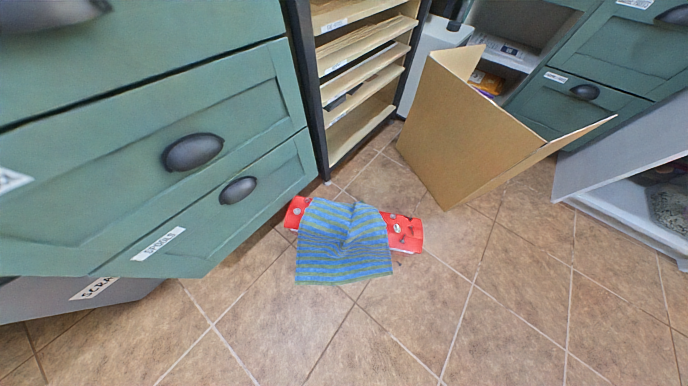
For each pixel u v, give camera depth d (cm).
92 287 38.5
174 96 22.3
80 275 25.2
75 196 20.9
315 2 37.4
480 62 105.4
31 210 19.0
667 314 60.2
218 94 26.0
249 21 24.0
